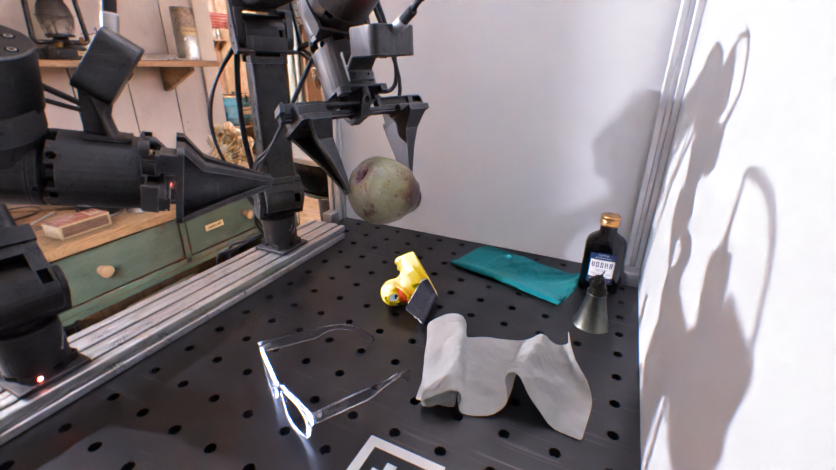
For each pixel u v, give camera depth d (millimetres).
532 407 488
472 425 463
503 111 804
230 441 439
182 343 586
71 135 300
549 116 771
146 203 272
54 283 439
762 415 181
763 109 259
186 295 649
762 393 185
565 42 719
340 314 659
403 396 501
